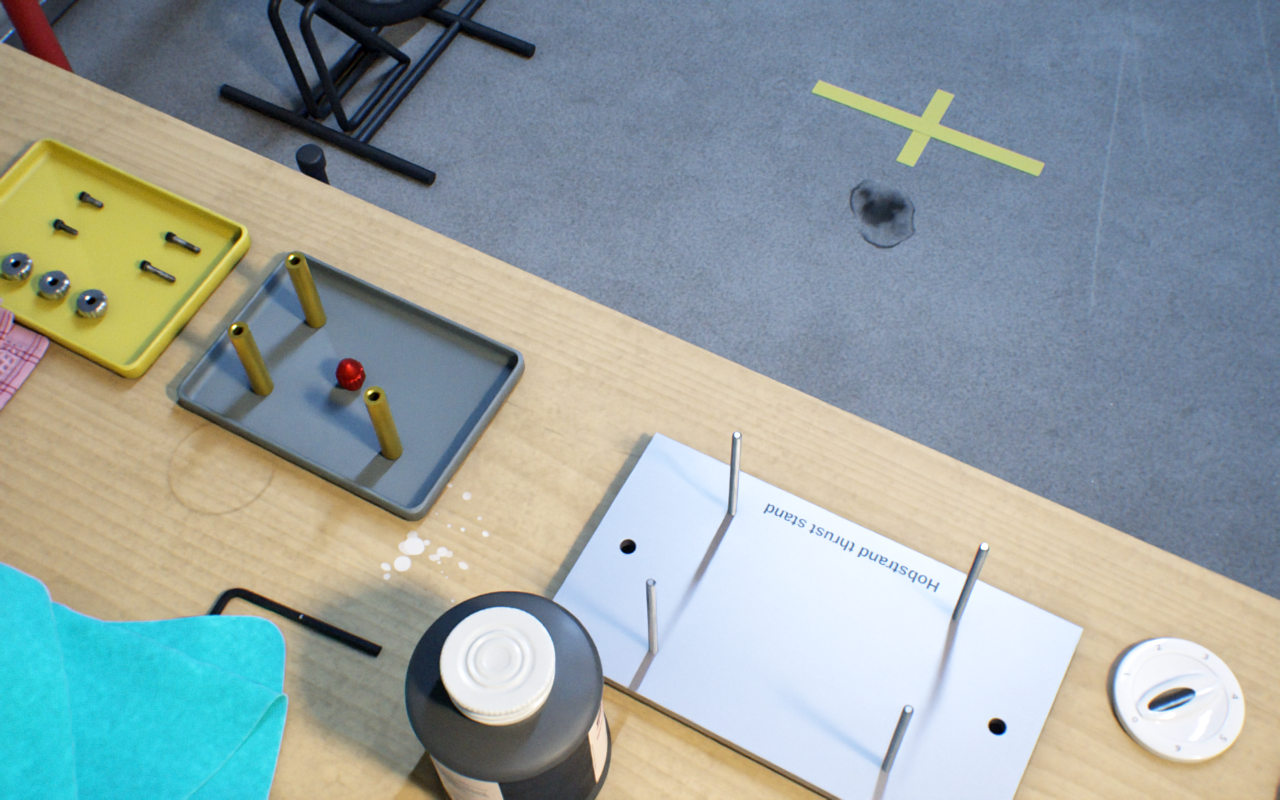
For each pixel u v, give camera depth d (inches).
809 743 28.95
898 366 69.21
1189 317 70.08
